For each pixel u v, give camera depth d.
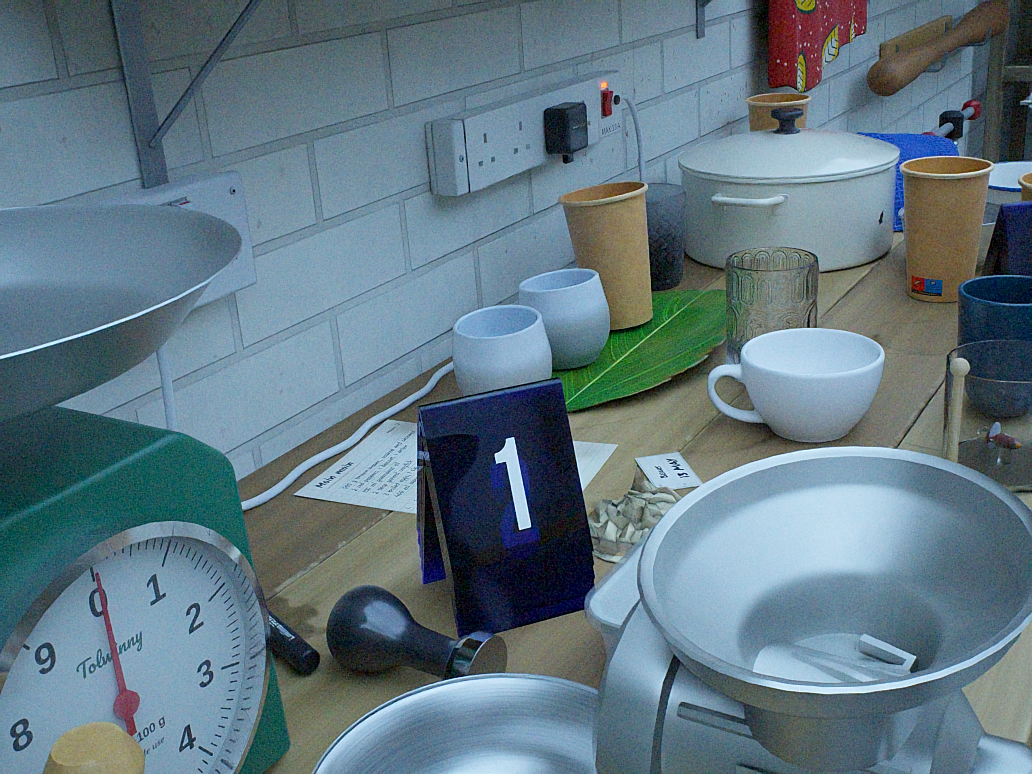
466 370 1.008
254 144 0.928
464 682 0.592
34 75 0.757
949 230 1.200
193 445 0.537
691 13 1.573
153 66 0.835
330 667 0.704
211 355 0.919
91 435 0.531
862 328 1.180
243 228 0.882
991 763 0.380
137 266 0.578
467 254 1.200
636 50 1.454
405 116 1.085
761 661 0.416
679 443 0.960
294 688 0.688
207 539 0.532
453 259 1.180
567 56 1.316
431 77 1.110
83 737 0.419
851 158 1.339
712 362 1.123
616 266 1.185
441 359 1.185
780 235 1.343
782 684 0.323
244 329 0.946
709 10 1.621
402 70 1.072
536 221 1.306
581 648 0.704
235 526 0.566
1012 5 3.313
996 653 0.339
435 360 1.177
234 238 0.524
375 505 0.896
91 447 0.518
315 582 0.797
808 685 0.324
